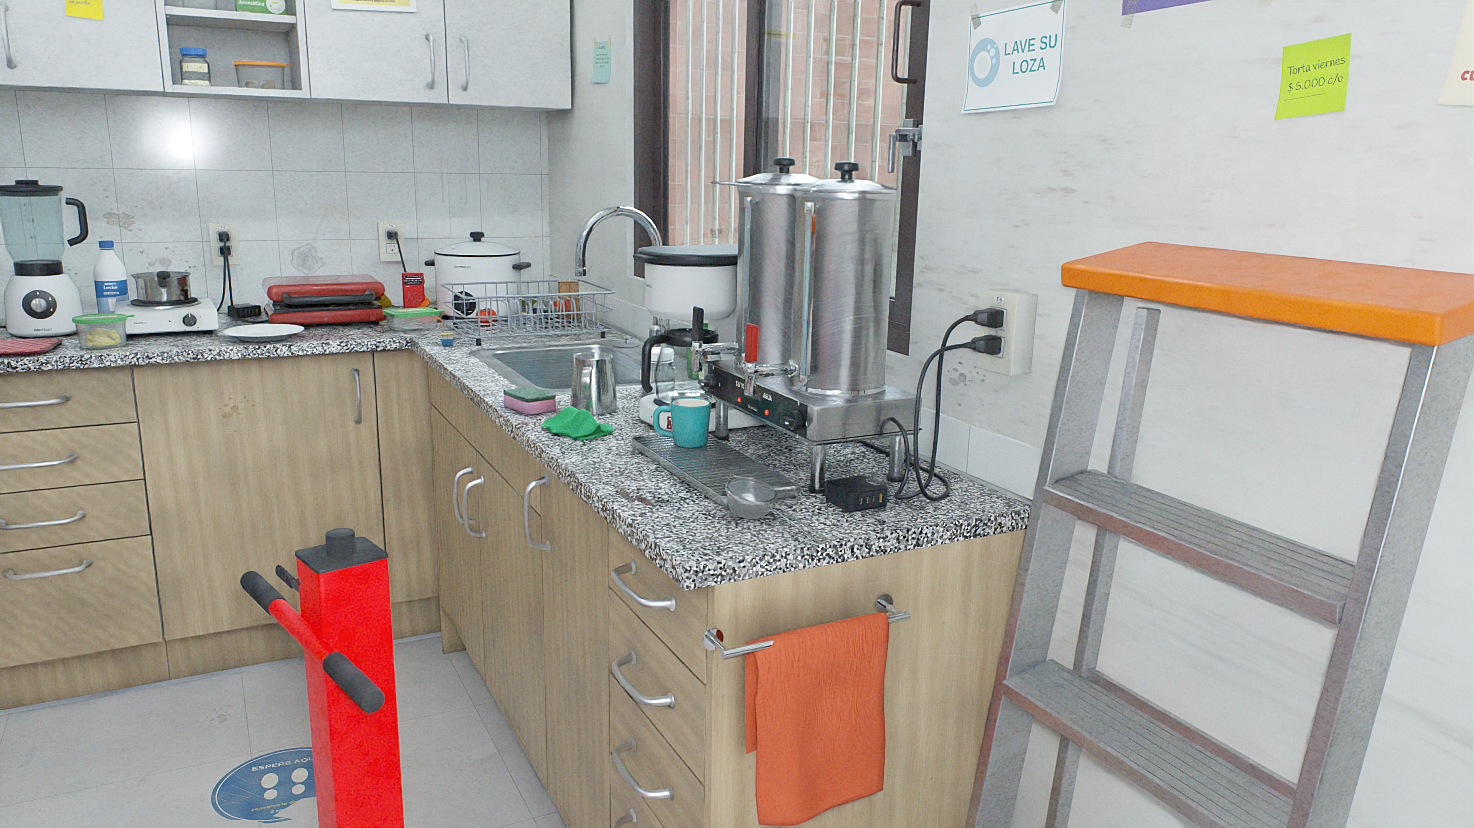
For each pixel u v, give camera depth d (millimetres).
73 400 2464
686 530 1381
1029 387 1525
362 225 3205
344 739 1009
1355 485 1103
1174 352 1292
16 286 2585
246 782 2347
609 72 2872
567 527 1802
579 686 1824
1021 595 1309
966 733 1544
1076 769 1382
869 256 1502
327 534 992
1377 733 1106
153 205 2943
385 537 2875
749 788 1380
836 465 1689
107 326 2801
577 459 1689
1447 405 923
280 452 2700
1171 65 1258
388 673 1026
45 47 2501
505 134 3340
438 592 2979
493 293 3009
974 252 1605
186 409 2578
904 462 1710
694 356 1691
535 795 2325
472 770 2413
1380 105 1044
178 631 2684
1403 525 934
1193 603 1301
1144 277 1140
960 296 1644
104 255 2789
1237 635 1249
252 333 2717
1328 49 1086
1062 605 1505
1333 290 981
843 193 1471
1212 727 1293
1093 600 1327
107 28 2548
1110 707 1241
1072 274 1233
